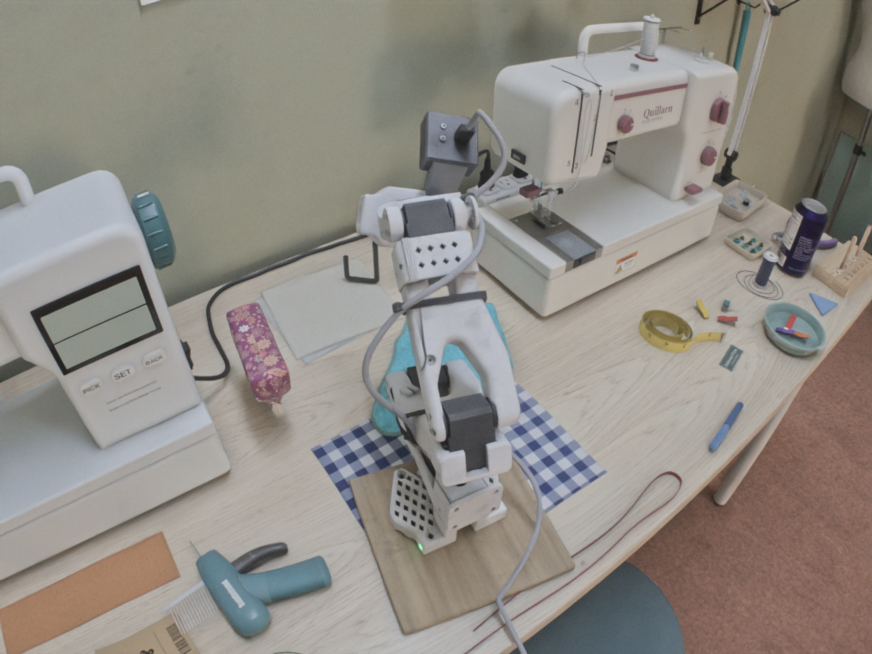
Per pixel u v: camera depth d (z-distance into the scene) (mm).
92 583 467
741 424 606
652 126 686
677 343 684
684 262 840
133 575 478
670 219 773
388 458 586
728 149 1009
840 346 1766
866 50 1562
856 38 1747
